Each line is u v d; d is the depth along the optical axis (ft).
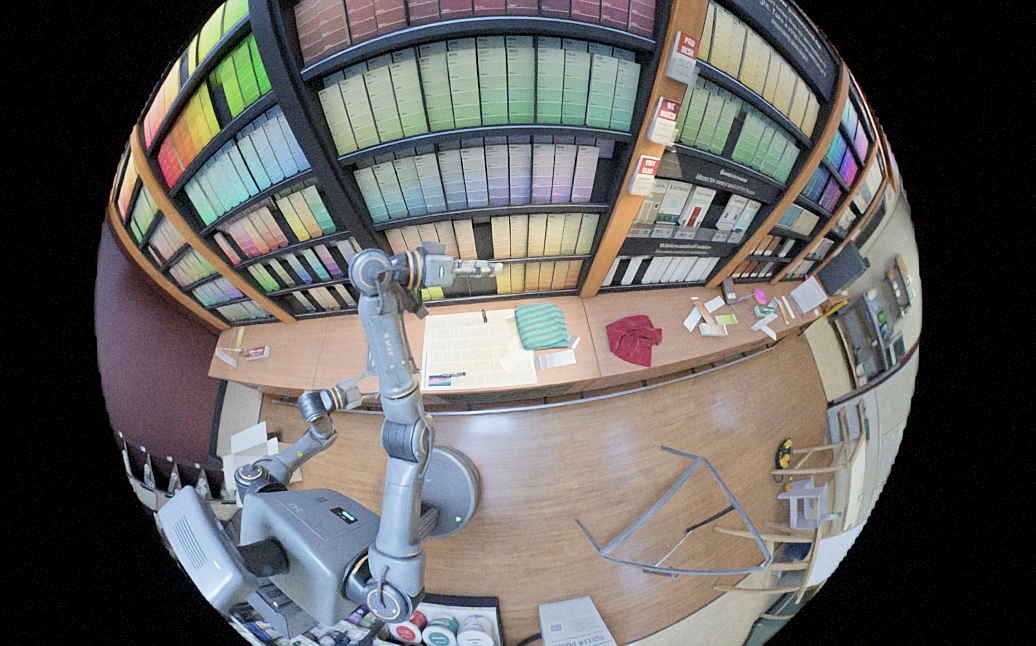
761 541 0.870
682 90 0.856
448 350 2.685
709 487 3.358
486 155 1.480
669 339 2.673
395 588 0.645
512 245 2.249
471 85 1.010
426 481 3.254
